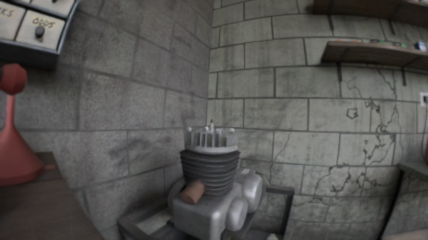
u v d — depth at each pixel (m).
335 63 0.653
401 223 0.367
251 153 0.840
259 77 0.838
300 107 0.735
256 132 0.834
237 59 0.899
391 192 0.456
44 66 0.197
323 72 0.684
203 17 0.876
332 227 0.597
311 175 0.690
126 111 0.469
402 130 0.462
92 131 0.359
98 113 0.375
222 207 0.331
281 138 0.772
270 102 0.806
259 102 0.833
